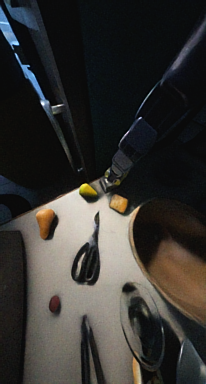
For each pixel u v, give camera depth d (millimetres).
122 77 282
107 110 324
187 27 297
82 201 485
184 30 297
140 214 386
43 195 1487
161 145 758
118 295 339
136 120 144
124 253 387
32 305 336
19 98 847
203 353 312
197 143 359
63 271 365
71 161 462
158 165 542
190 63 99
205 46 93
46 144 1146
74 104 268
